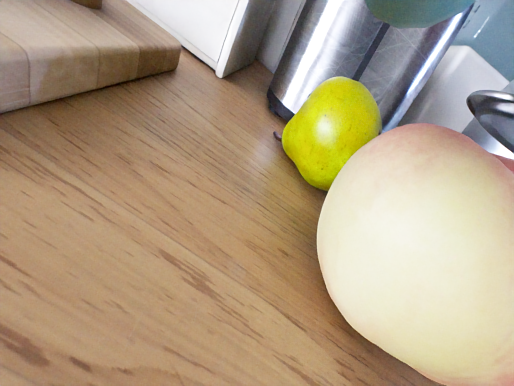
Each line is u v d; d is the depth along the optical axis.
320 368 0.077
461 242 0.060
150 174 0.096
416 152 0.072
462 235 0.060
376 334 0.078
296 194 0.160
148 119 0.123
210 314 0.069
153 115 0.128
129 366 0.051
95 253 0.063
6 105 0.076
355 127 0.141
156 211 0.084
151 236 0.076
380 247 0.069
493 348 0.061
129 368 0.051
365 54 0.225
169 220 0.085
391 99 0.238
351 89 0.146
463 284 0.060
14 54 0.073
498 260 0.058
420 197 0.065
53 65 0.086
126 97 0.126
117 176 0.085
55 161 0.076
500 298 0.058
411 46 0.218
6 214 0.058
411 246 0.064
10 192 0.062
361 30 0.221
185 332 0.062
